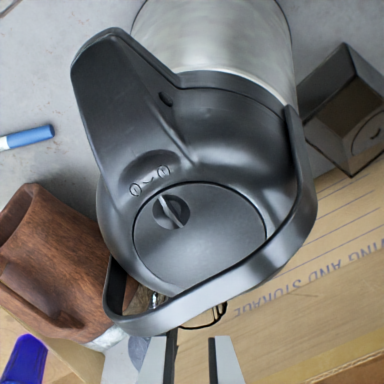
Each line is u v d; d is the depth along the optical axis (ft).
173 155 1.367
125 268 1.548
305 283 2.147
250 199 1.382
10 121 2.544
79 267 2.449
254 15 1.883
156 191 1.397
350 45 2.239
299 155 1.393
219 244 1.424
